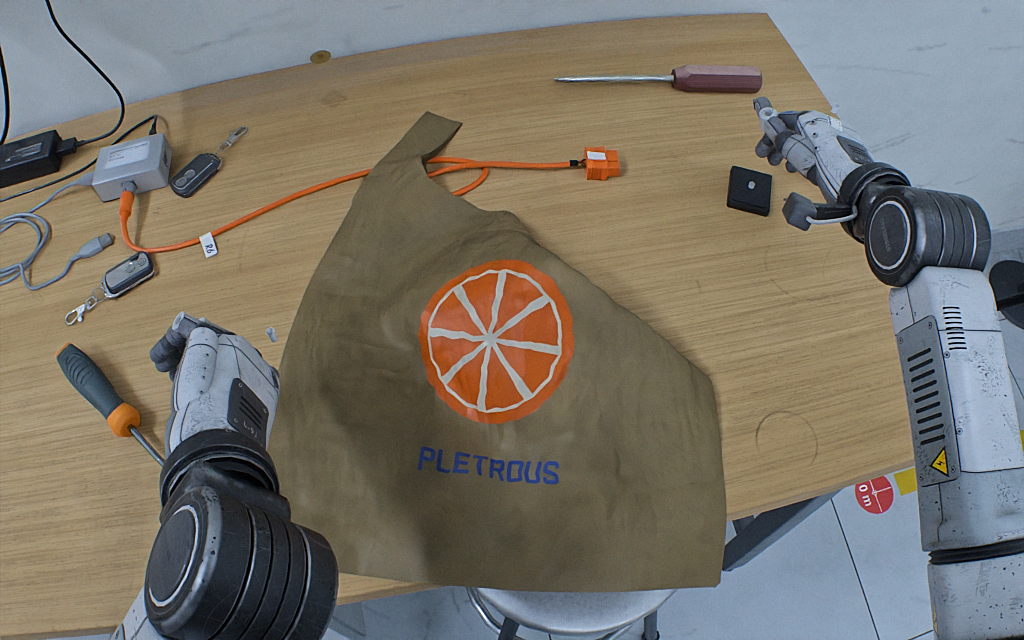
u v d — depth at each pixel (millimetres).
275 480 365
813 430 565
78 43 679
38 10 626
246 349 428
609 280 634
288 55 784
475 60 783
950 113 1125
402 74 770
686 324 613
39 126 754
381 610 1202
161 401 567
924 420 416
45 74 696
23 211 675
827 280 640
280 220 664
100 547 502
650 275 638
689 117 743
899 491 1317
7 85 638
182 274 632
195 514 282
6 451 537
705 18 839
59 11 637
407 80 765
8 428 548
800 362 596
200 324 412
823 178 536
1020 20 940
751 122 743
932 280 414
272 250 646
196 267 636
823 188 538
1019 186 1391
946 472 391
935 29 940
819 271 645
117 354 589
